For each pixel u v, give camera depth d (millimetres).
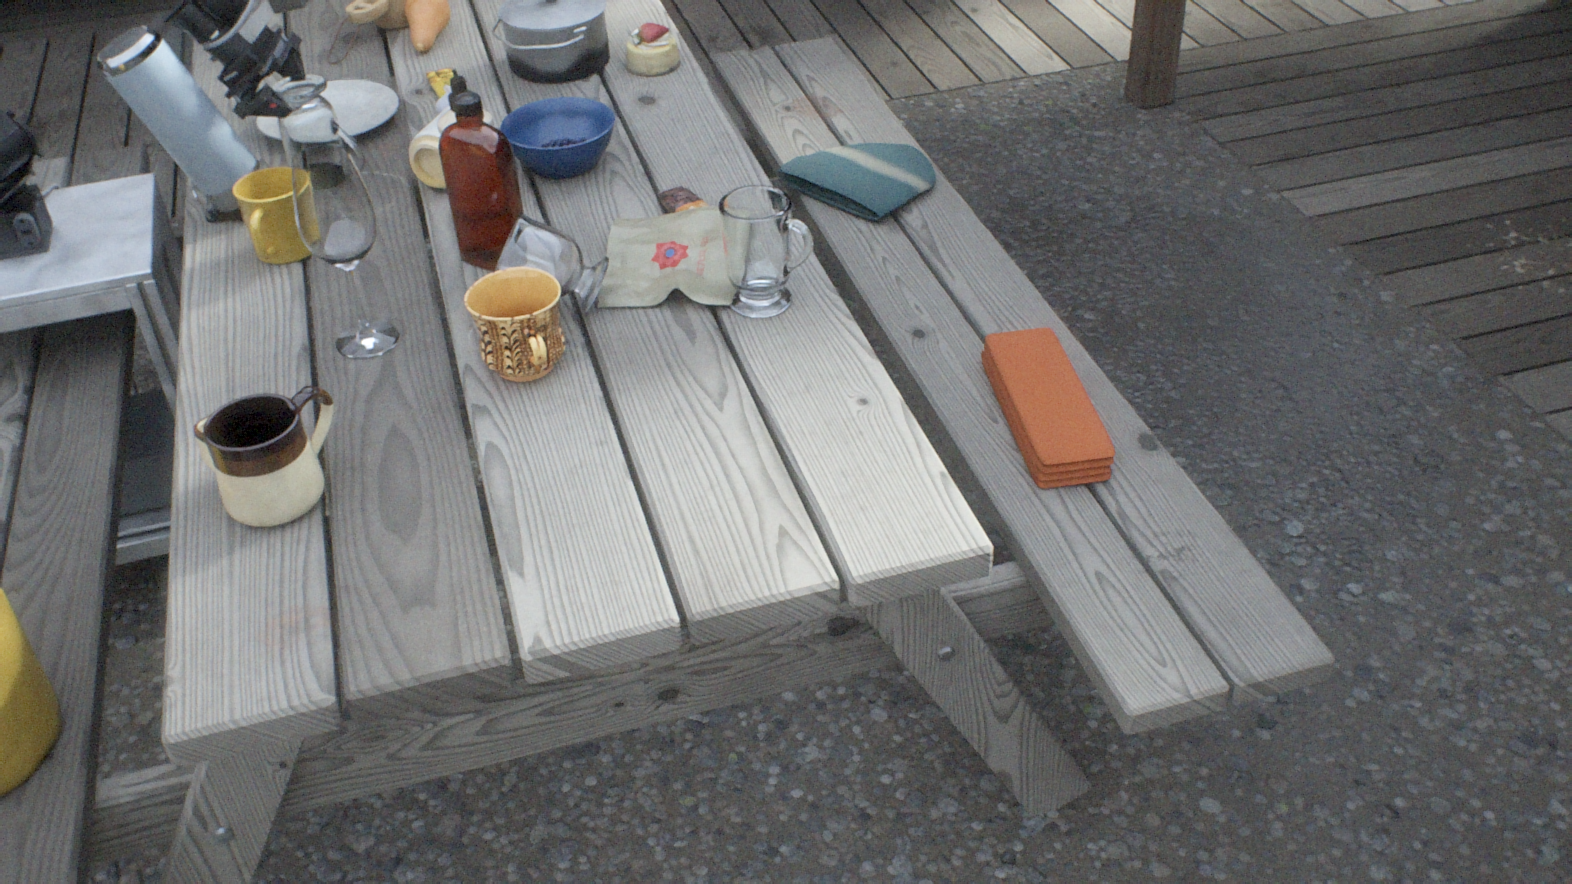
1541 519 2449
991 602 1795
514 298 1594
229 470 1364
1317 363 2812
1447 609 2296
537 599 1322
